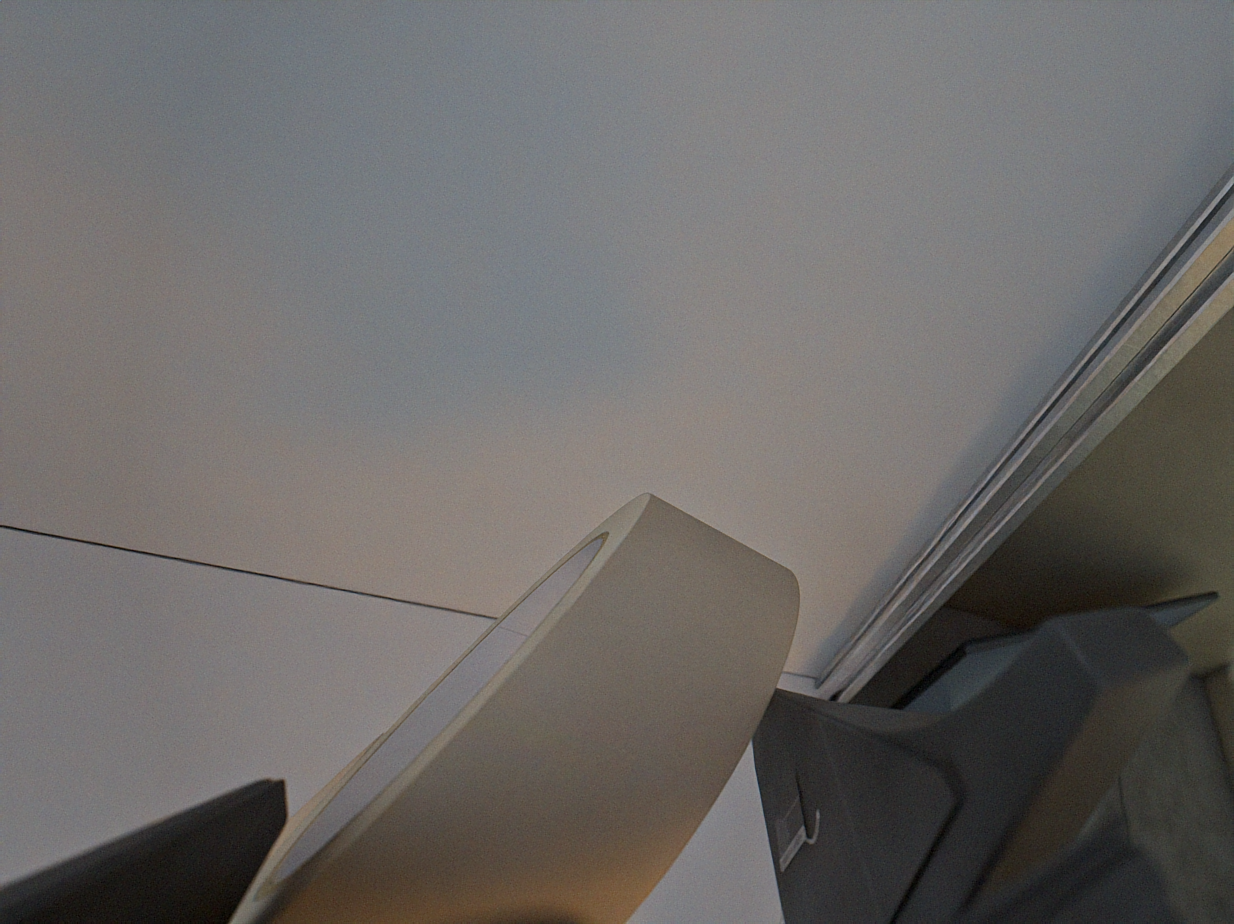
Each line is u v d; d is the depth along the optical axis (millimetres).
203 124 158
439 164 170
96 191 169
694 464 273
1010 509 276
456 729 75
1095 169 183
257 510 277
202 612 294
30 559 272
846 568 350
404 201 177
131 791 248
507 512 290
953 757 62
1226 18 155
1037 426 254
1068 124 172
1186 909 1373
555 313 209
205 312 200
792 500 298
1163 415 1056
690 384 237
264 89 153
